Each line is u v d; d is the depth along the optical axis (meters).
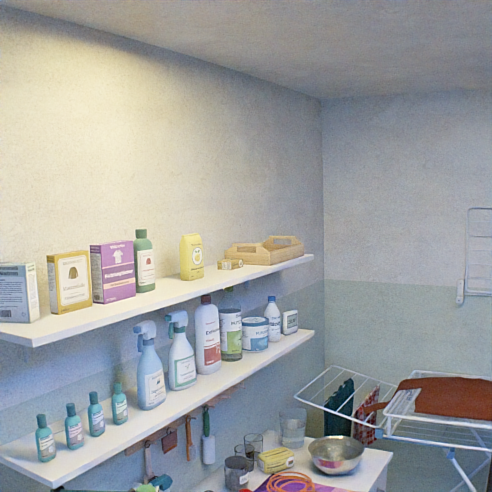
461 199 2.557
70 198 1.397
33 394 1.296
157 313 1.734
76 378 1.429
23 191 1.260
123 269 1.387
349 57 1.892
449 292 2.637
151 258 1.489
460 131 2.518
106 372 1.532
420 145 2.628
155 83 1.678
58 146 1.351
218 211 2.028
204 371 1.729
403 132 2.664
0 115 1.185
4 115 1.195
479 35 1.527
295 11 1.364
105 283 1.331
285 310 2.558
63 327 1.104
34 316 1.151
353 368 2.944
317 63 1.994
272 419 2.484
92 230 1.473
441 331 2.677
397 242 2.747
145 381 1.439
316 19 1.435
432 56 1.837
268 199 2.372
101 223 1.503
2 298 1.133
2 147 1.198
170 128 1.758
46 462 1.132
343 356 2.967
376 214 2.787
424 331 2.722
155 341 1.728
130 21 1.393
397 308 2.784
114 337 1.561
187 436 1.841
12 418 1.236
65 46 1.343
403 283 2.754
